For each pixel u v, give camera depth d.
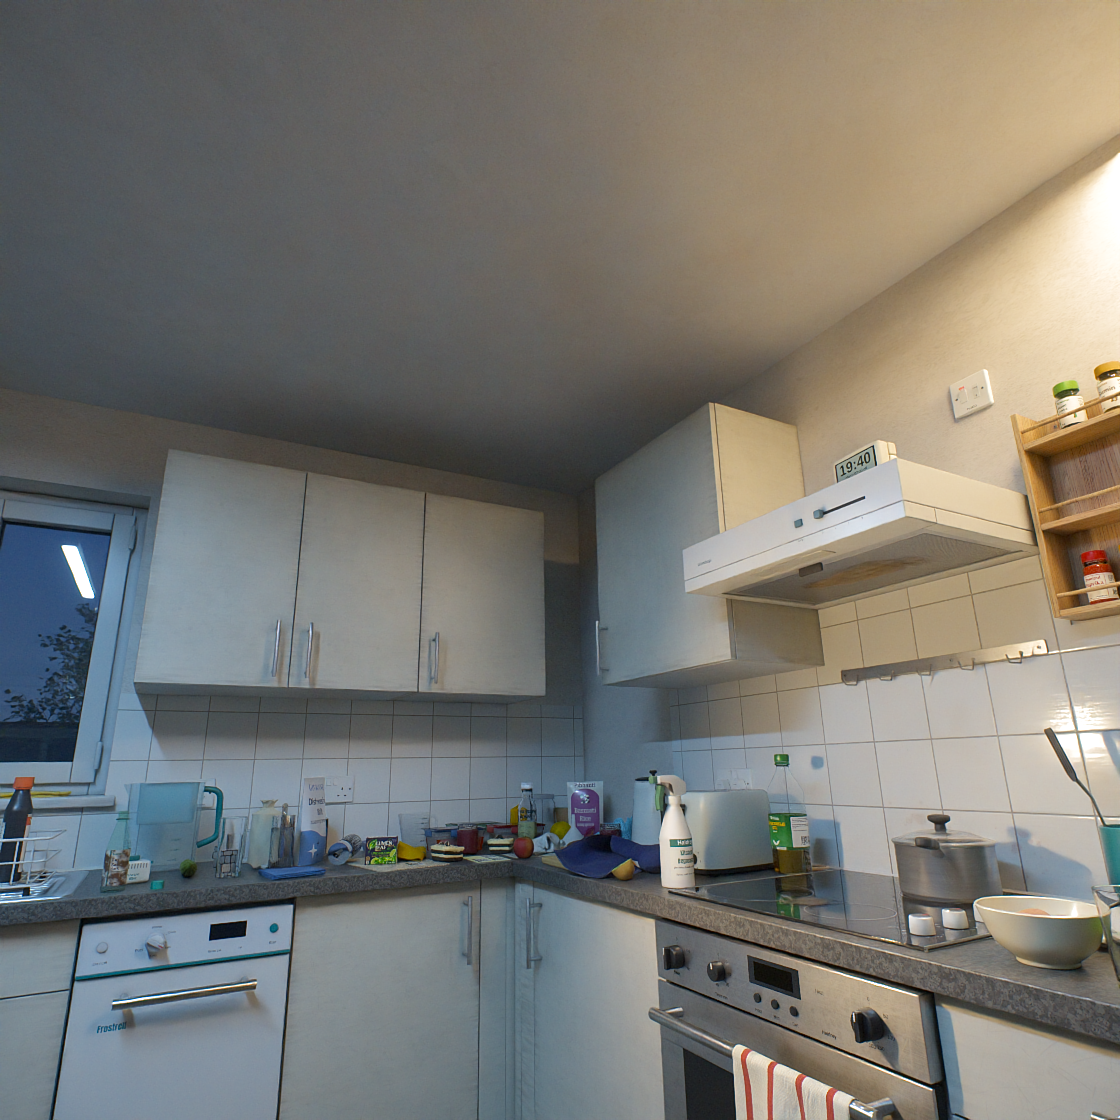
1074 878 1.310
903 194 1.542
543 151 1.417
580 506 3.173
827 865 1.788
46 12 1.142
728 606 1.760
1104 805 1.282
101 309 1.869
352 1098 1.724
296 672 2.136
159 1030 1.571
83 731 2.193
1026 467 1.398
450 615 2.422
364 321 1.940
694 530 1.904
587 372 2.212
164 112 1.318
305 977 1.741
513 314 1.923
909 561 1.477
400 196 1.521
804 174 1.485
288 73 1.249
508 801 2.681
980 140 1.412
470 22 1.170
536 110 1.329
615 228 1.623
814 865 1.813
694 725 2.301
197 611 2.048
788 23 1.182
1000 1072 0.863
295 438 2.609
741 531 1.551
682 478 1.979
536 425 2.546
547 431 2.593
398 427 2.541
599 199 1.540
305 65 1.236
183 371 2.163
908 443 1.737
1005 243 1.580
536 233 1.634
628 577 2.160
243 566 2.140
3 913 1.475
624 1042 1.515
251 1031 1.651
